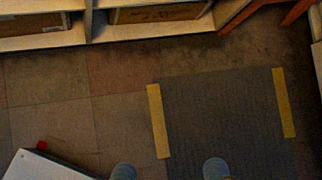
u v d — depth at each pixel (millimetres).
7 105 1539
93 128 1585
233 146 1675
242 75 1723
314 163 1734
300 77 1775
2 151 1515
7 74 1554
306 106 1762
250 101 1714
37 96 1563
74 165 1554
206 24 1623
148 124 1627
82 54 1615
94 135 1582
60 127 1563
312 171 1728
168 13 1487
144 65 1655
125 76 1635
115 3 1183
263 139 1702
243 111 1703
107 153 1582
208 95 1684
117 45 1646
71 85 1591
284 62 1771
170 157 1621
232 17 1480
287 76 1765
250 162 1679
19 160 1219
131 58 1649
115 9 1373
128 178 243
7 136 1525
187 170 1627
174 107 1651
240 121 1695
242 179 1663
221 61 1719
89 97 1598
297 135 1737
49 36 1503
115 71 1630
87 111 1589
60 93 1580
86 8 1142
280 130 1722
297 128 1741
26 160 1222
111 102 1611
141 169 1598
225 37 1736
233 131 1683
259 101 1722
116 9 1373
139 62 1653
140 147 1609
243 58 1739
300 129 1743
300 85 1770
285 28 1792
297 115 1749
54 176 1230
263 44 1764
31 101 1556
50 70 1584
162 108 1641
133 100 1628
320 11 1706
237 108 1700
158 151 1618
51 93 1574
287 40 1787
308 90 1773
